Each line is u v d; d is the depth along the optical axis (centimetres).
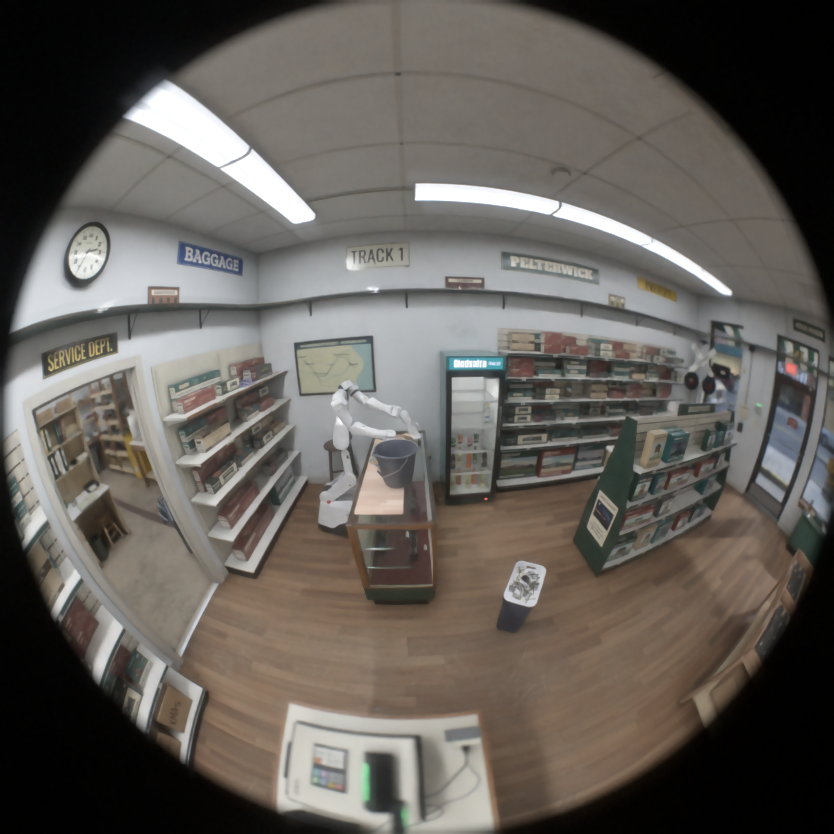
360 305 284.0
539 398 297.6
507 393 298.7
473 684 108.5
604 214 151.5
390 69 36.4
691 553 153.8
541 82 34.5
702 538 163.3
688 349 309.5
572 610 152.1
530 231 237.4
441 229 255.4
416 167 126.7
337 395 211.7
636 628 111.9
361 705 92.2
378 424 330.6
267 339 288.9
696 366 284.9
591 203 140.2
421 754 28.2
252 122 48.4
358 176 132.4
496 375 255.3
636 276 273.0
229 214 134.6
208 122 29.9
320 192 146.2
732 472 220.1
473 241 263.9
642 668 74.9
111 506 159.6
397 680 113.9
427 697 101.0
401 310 288.3
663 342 305.8
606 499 182.9
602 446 327.9
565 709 72.1
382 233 257.3
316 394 312.6
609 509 177.1
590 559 192.5
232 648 109.1
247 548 196.2
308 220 182.1
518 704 86.9
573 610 151.8
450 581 201.6
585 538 206.8
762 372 148.2
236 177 84.9
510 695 95.3
